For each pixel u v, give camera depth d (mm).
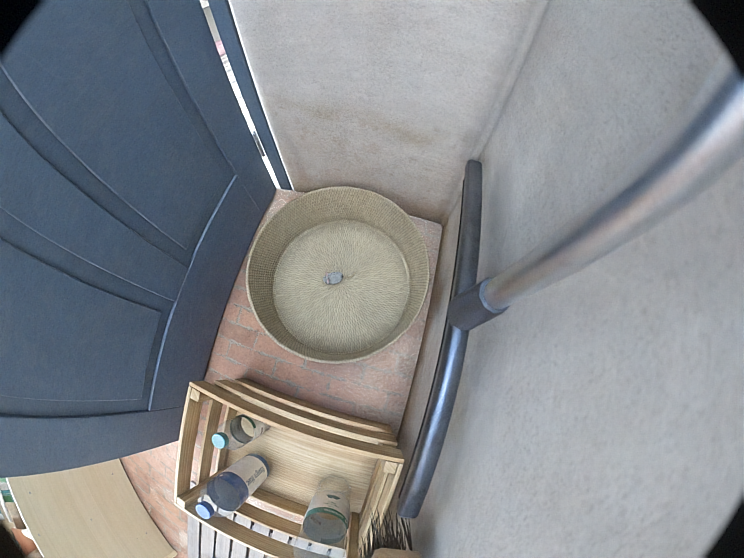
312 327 622
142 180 272
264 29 252
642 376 60
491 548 97
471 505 153
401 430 527
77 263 188
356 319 629
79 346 197
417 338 623
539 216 192
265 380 588
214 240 520
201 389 355
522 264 124
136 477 451
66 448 128
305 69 339
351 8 214
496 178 322
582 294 121
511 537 89
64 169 125
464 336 233
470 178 292
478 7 167
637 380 62
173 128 290
